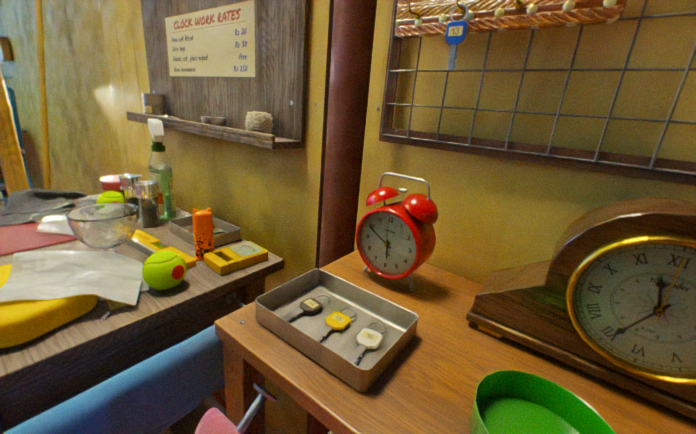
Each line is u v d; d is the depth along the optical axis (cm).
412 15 43.3
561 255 31.6
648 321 28.5
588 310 31.1
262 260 67.2
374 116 55.6
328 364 30.0
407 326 36.9
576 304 31.6
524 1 35.6
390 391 28.8
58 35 149.3
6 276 47.7
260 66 68.7
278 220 77.6
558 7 33.9
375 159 57.3
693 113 32.8
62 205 85.0
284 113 67.1
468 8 39.1
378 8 51.2
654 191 35.8
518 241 45.5
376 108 55.1
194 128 76.0
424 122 50.4
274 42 64.8
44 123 157.1
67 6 134.7
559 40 38.2
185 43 84.3
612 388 31.4
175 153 102.7
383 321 38.4
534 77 40.5
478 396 27.3
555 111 39.9
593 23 32.8
